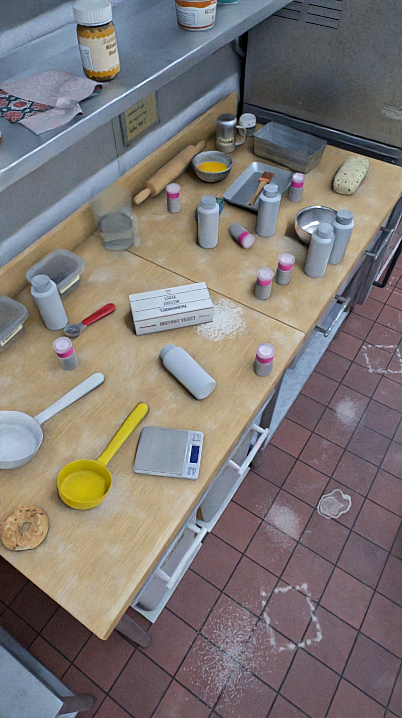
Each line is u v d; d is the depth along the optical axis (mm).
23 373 1086
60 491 849
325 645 1524
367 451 1933
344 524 1756
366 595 1612
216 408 1026
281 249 1339
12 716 1024
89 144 1280
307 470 1885
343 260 1310
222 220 1420
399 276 2549
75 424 1005
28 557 844
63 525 877
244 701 1438
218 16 1181
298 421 2019
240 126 1594
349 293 2034
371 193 1498
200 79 1582
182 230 1393
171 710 1426
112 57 936
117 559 841
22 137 834
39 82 946
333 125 1684
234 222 1414
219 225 1406
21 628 1560
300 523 1759
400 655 1507
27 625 1565
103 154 1345
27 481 929
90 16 868
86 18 872
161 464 928
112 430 996
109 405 1033
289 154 1538
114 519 883
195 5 1075
